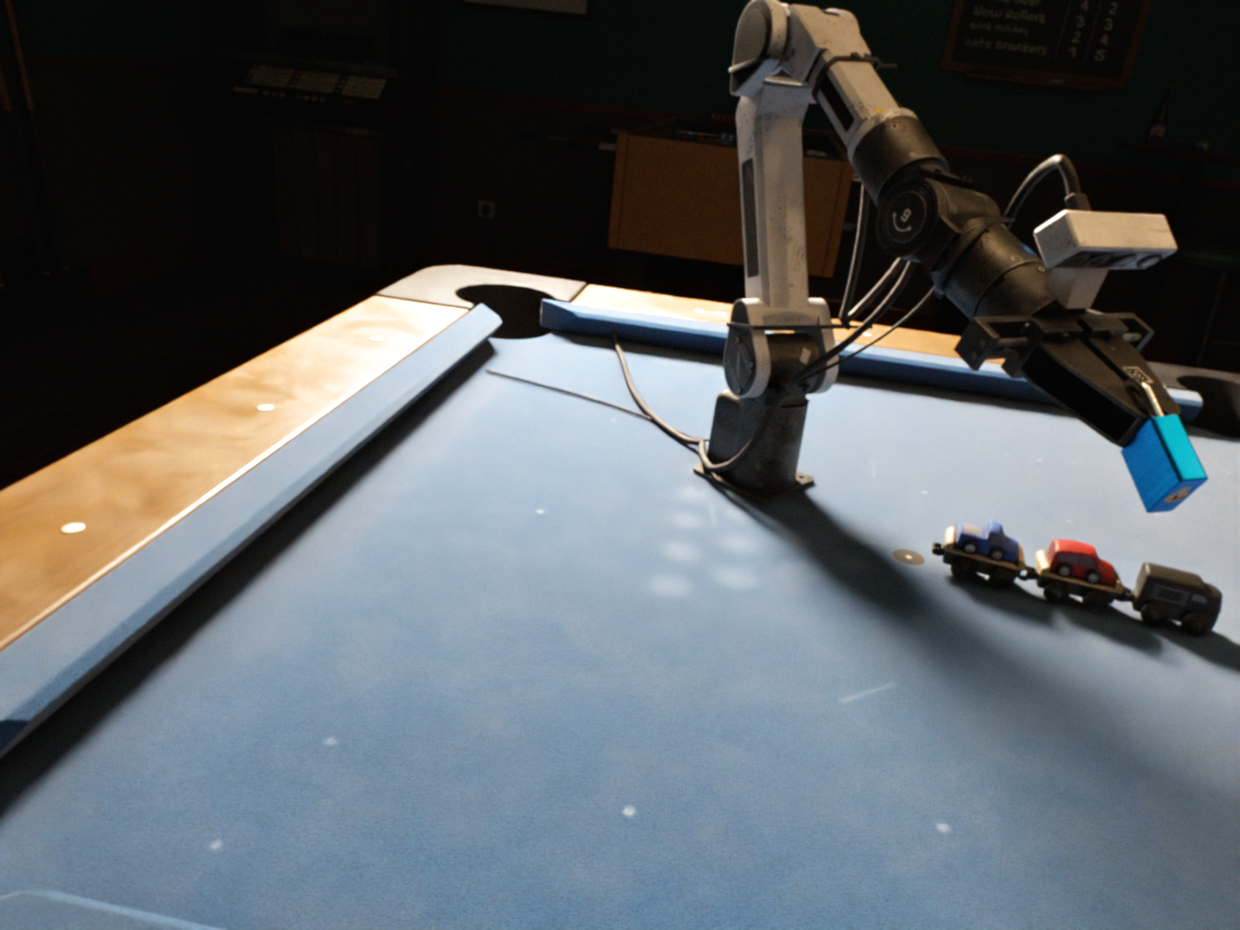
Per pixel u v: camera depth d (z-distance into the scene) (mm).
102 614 534
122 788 470
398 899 427
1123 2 3884
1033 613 728
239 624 608
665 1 4174
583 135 4460
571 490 847
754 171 832
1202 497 993
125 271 3963
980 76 3996
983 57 4048
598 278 4716
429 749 519
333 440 793
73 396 2825
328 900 423
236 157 4167
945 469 991
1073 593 745
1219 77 3938
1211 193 4114
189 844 443
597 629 645
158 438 758
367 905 422
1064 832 511
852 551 794
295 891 425
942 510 892
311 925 410
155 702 531
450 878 441
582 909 432
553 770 514
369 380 939
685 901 442
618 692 583
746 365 832
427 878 439
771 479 875
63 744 494
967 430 1115
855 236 4435
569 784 505
